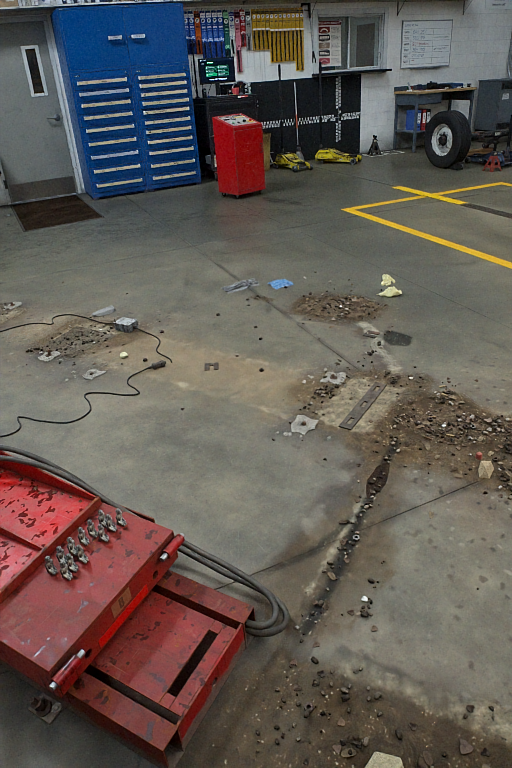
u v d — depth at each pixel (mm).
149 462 2247
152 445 2349
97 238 5435
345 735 1278
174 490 2087
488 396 2506
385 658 1442
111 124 7421
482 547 1745
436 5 8601
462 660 1420
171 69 6817
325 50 8293
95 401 2698
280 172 8052
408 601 1591
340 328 3241
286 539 1835
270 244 4842
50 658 1223
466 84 8882
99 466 2245
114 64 6534
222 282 4066
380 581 1660
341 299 3615
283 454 2236
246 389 2703
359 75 8592
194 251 4809
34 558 1449
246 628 1491
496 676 1375
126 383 2834
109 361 3066
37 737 1316
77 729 1329
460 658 1425
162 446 2338
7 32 6513
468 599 1581
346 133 8943
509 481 2003
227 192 6642
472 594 1595
